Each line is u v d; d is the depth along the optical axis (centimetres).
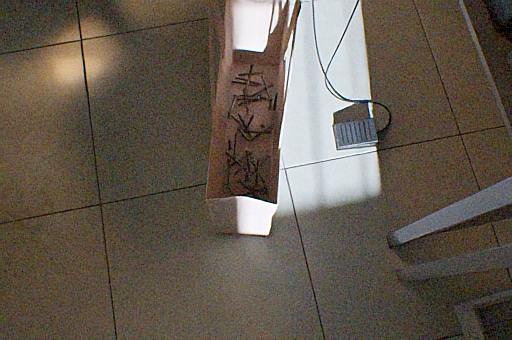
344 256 109.2
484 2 103.9
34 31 125.4
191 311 105.6
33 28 125.6
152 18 126.6
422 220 87.9
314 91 120.9
